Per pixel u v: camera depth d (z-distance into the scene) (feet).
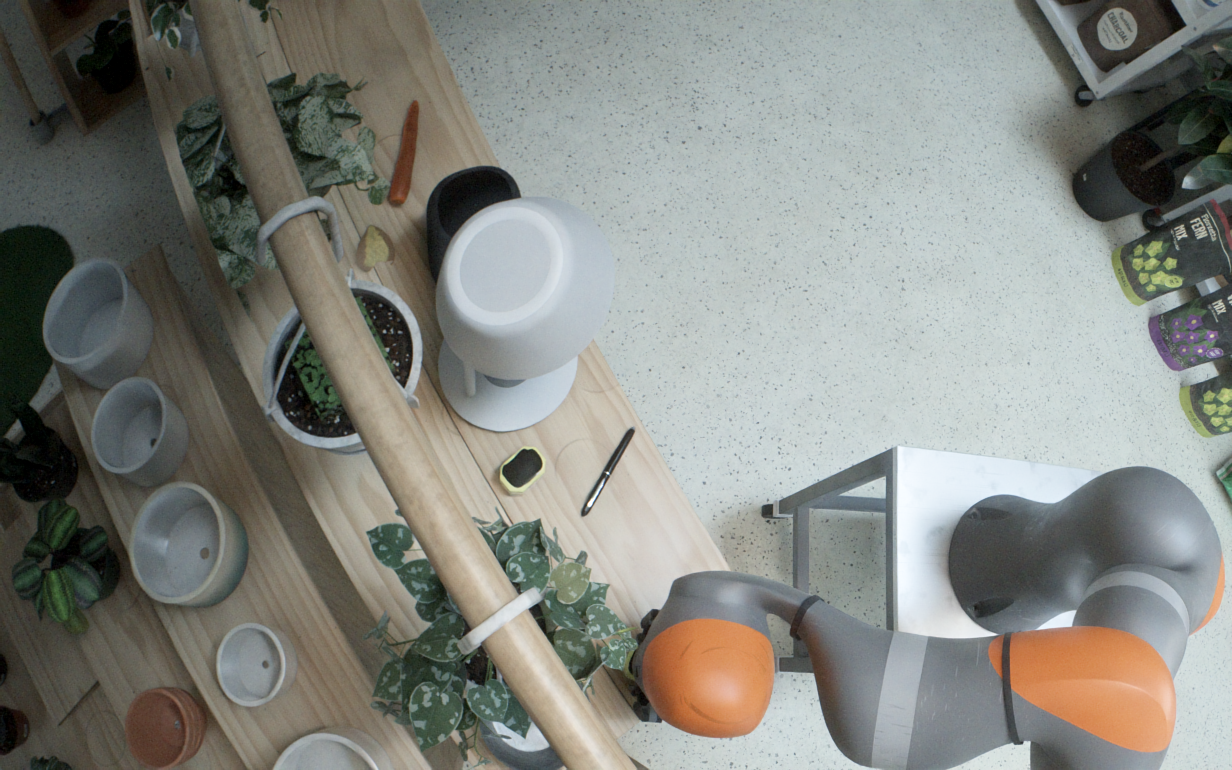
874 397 6.776
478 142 2.942
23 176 2.481
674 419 5.872
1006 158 7.441
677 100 5.658
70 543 2.125
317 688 2.599
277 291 2.505
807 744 6.526
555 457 3.297
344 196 2.619
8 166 2.344
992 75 7.326
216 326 3.852
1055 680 2.559
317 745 2.579
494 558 1.301
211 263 2.291
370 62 2.558
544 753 3.237
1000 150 7.400
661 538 3.581
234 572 2.267
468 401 3.021
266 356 1.572
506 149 4.947
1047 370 7.739
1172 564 3.682
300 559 2.565
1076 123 7.919
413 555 2.968
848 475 5.022
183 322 2.137
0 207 2.399
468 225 2.071
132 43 2.652
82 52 2.510
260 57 2.210
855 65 6.510
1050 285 7.748
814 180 6.379
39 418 1.870
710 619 2.577
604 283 2.500
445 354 2.945
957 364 7.202
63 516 1.906
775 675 6.375
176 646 2.237
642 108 5.505
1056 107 7.772
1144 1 6.720
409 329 1.812
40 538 1.874
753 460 6.230
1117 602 3.149
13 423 2.870
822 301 6.484
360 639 3.186
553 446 3.289
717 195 5.929
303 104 1.643
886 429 6.845
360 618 3.600
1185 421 8.747
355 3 2.434
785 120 6.192
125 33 2.509
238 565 2.289
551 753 3.214
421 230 2.855
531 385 3.169
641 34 5.408
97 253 3.125
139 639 2.520
